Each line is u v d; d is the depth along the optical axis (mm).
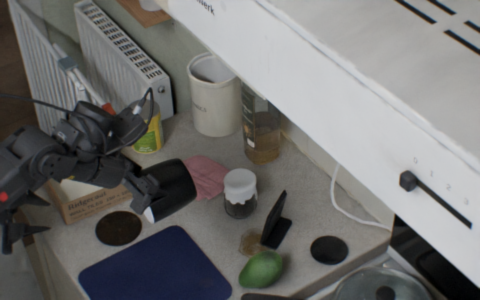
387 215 1728
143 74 2413
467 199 696
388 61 764
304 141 1906
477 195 683
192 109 1974
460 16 812
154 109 1905
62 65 2502
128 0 2210
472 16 811
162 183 1399
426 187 738
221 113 1931
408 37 790
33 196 1658
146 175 1407
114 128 1305
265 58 898
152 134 1912
